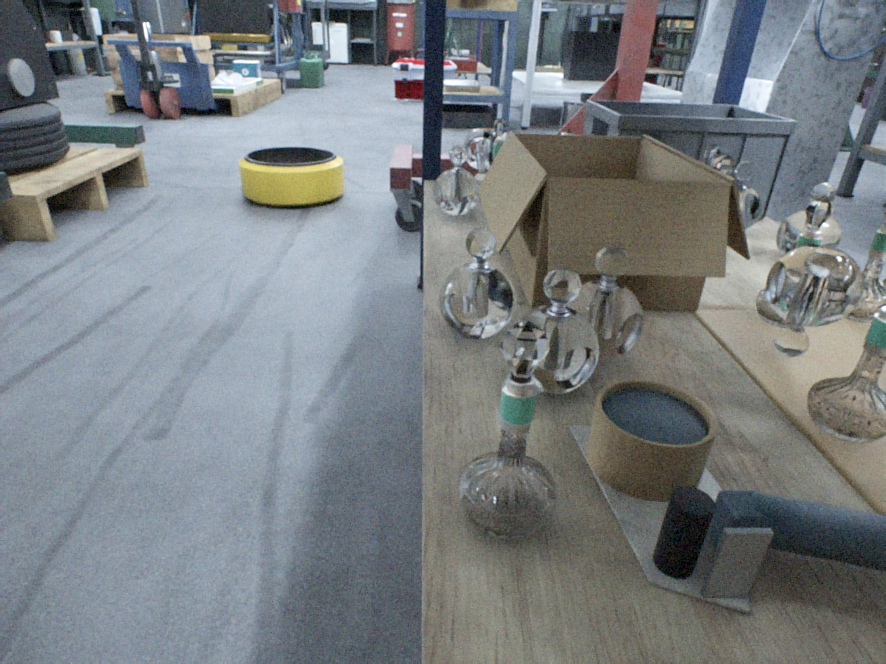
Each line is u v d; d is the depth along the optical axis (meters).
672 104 1.124
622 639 0.307
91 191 1.739
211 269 1.382
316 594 0.608
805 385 0.540
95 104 3.806
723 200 0.603
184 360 1.012
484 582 0.336
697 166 0.682
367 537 0.678
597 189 0.597
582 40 3.891
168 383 0.947
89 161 1.797
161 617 0.579
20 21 1.604
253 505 0.716
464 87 3.344
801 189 1.866
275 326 1.136
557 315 0.483
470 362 0.556
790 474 0.429
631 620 0.318
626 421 0.403
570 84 3.708
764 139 0.958
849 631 0.316
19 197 1.453
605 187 0.598
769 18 1.808
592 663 0.295
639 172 0.855
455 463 0.427
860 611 0.328
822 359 0.585
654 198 0.600
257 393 0.931
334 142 2.896
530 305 0.669
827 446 0.460
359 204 1.921
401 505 0.725
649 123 0.937
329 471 0.775
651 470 0.383
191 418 0.867
